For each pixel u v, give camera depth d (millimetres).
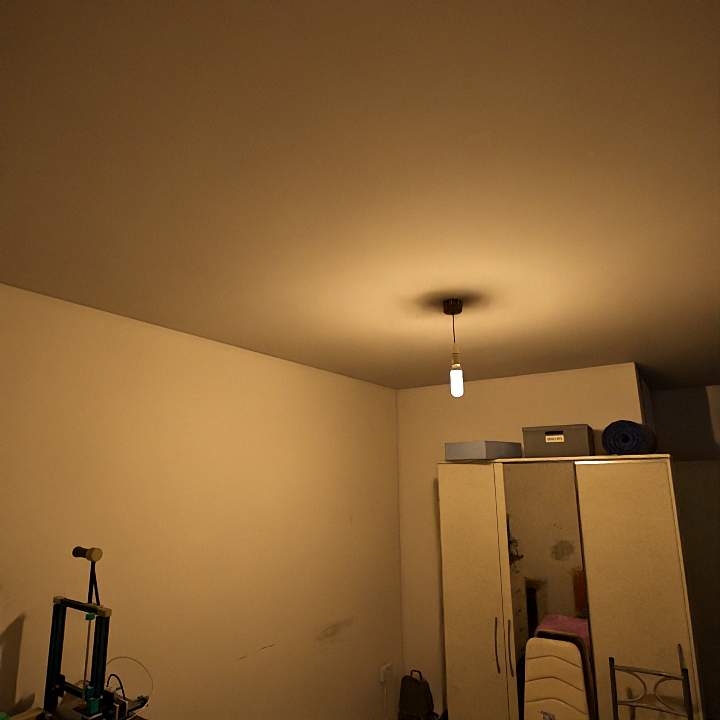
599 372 3550
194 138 1100
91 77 922
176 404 2507
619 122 1061
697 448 4412
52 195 1312
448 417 4128
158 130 1071
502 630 3021
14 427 1881
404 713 3638
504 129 1082
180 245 1614
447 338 2774
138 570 2220
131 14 796
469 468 3323
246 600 2713
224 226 1495
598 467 2917
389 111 1025
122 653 2107
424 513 4090
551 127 1076
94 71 909
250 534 2801
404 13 803
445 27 829
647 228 1531
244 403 2897
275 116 1035
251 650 2694
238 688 2587
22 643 1803
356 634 3494
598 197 1355
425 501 4104
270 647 2811
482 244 1633
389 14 804
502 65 909
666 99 993
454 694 3106
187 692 2337
